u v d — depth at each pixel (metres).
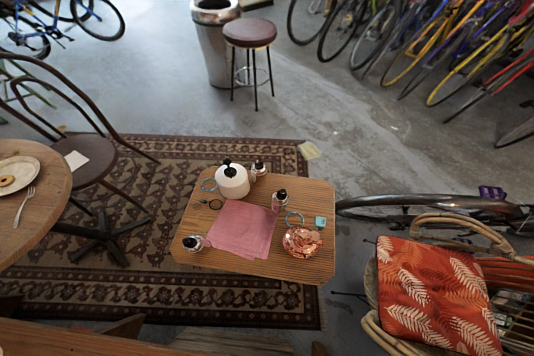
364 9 1.964
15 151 0.690
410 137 1.711
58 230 0.875
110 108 1.860
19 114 0.933
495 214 0.788
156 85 2.042
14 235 0.546
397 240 0.833
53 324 1.026
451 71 1.878
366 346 0.994
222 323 1.032
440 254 0.797
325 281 0.552
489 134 1.738
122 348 0.661
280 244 0.602
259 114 1.838
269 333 1.016
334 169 1.534
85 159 1.006
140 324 1.009
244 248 0.591
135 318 0.959
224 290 1.108
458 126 1.784
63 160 0.685
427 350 0.731
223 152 1.602
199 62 2.264
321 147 1.645
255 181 0.660
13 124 1.743
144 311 1.055
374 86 2.069
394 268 0.772
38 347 0.661
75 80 2.072
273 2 3.059
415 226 0.893
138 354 0.654
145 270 1.156
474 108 1.910
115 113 1.826
